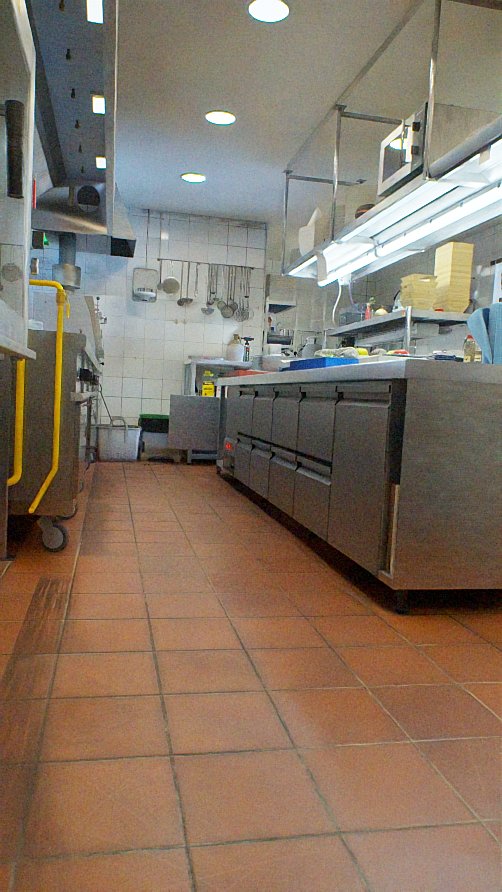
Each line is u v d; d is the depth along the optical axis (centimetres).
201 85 400.2
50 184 568.8
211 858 98.7
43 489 262.0
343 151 479.7
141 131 476.0
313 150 480.9
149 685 155.8
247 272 697.4
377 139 454.6
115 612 205.6
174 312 691.2
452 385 213.5
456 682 167.0
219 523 358.0
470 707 153.4
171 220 682.8
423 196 328.6
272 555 291.6
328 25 329.0
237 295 702.8
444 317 393.3
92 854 98.2
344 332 536.2
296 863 98.7
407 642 193.4
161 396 695.7
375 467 232.2
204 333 699.2
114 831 103.6
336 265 491.1
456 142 296.8
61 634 184.9
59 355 259.1
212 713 143.8
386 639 194.9
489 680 169.3
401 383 223.0
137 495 439.0
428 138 288.2
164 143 496.5
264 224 702.2
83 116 448.5
